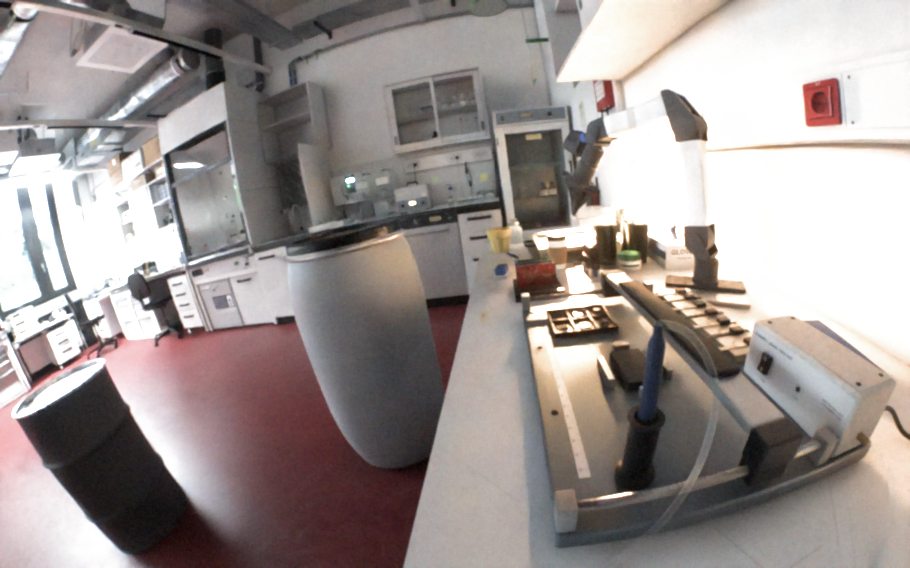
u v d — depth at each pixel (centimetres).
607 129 73.3
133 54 164.3
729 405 23.1
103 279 406.7
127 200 346.5
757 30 43.1
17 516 56.5
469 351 58.9
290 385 199.3
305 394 187.1
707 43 62.1
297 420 161.9
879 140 23.1
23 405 52.9
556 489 25.8
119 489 70.5
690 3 52.0
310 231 279.9
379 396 107.3
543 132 287.0
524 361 52.9
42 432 49.5
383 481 118.5
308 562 82.6
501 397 44.7
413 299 110.8
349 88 306.5
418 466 125.1
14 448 106.0
